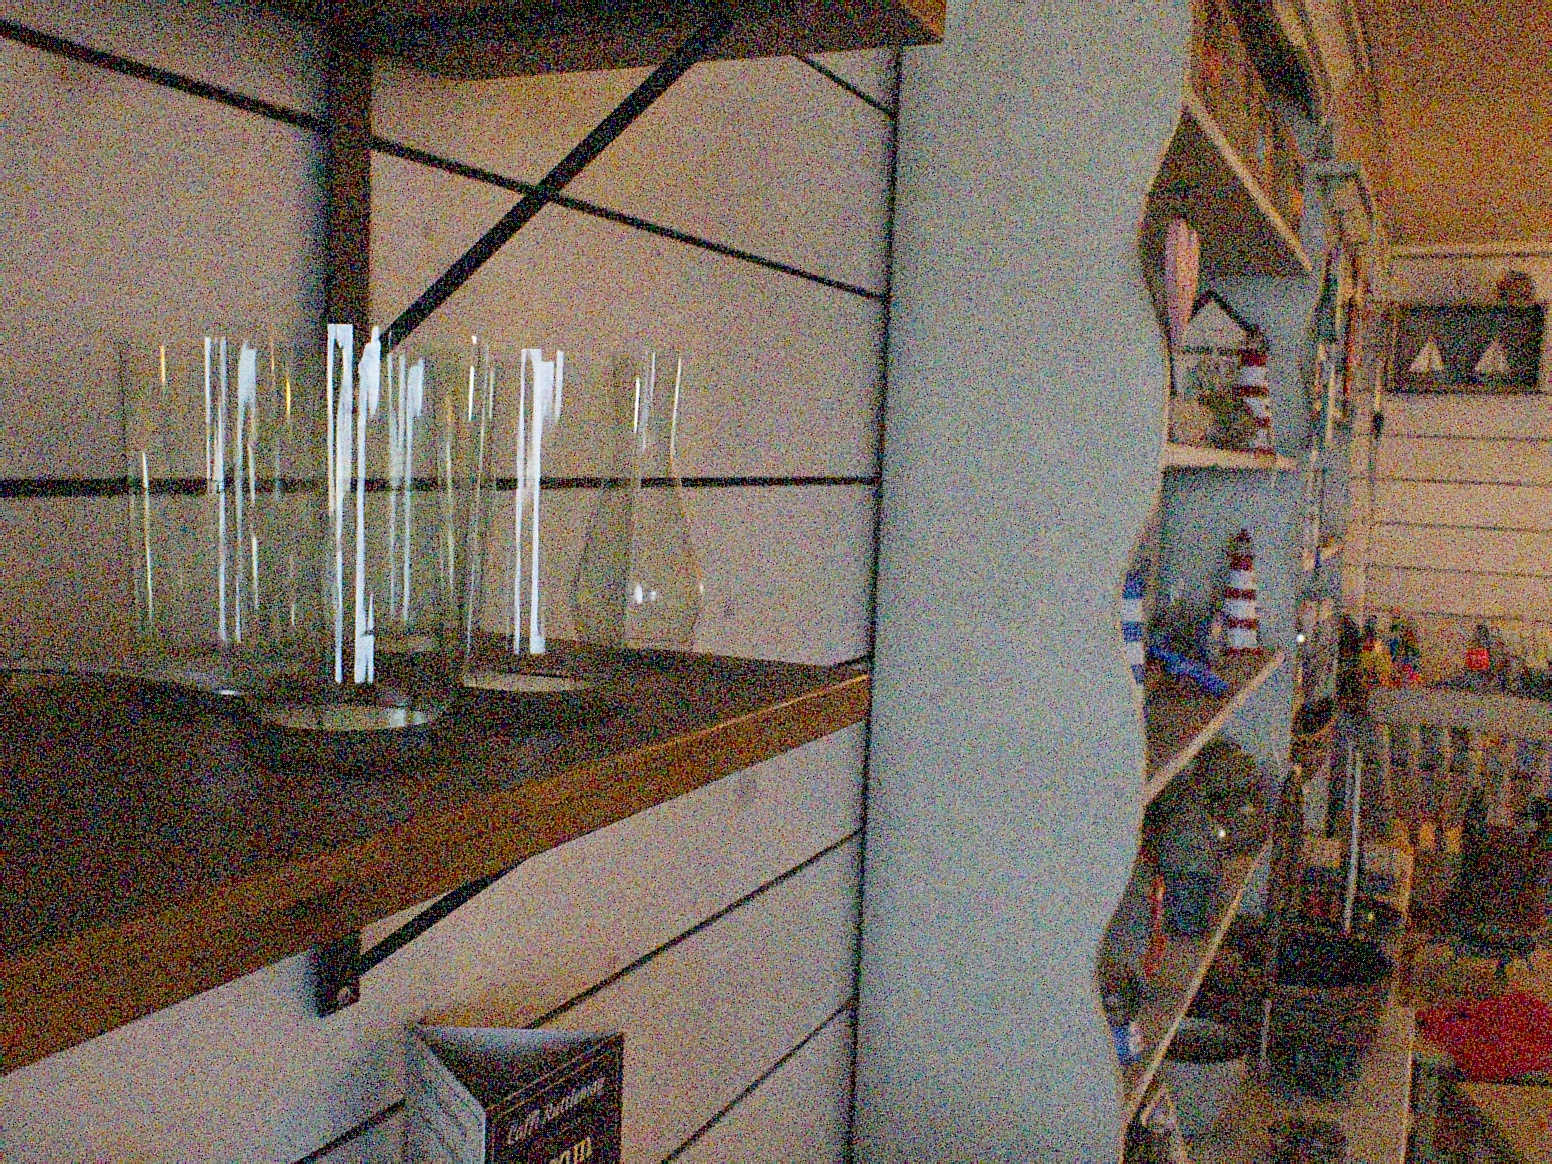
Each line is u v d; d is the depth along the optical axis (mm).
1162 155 1158
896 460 1252
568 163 588
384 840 349
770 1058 1146
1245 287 2346
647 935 949
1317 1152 1757
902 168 1233
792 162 1063
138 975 285
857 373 1206
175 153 561
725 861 1046
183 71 561
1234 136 1613
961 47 1205
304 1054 663
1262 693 2377
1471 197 4286
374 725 418
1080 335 1182
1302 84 2292
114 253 539
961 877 1253
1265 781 2384
